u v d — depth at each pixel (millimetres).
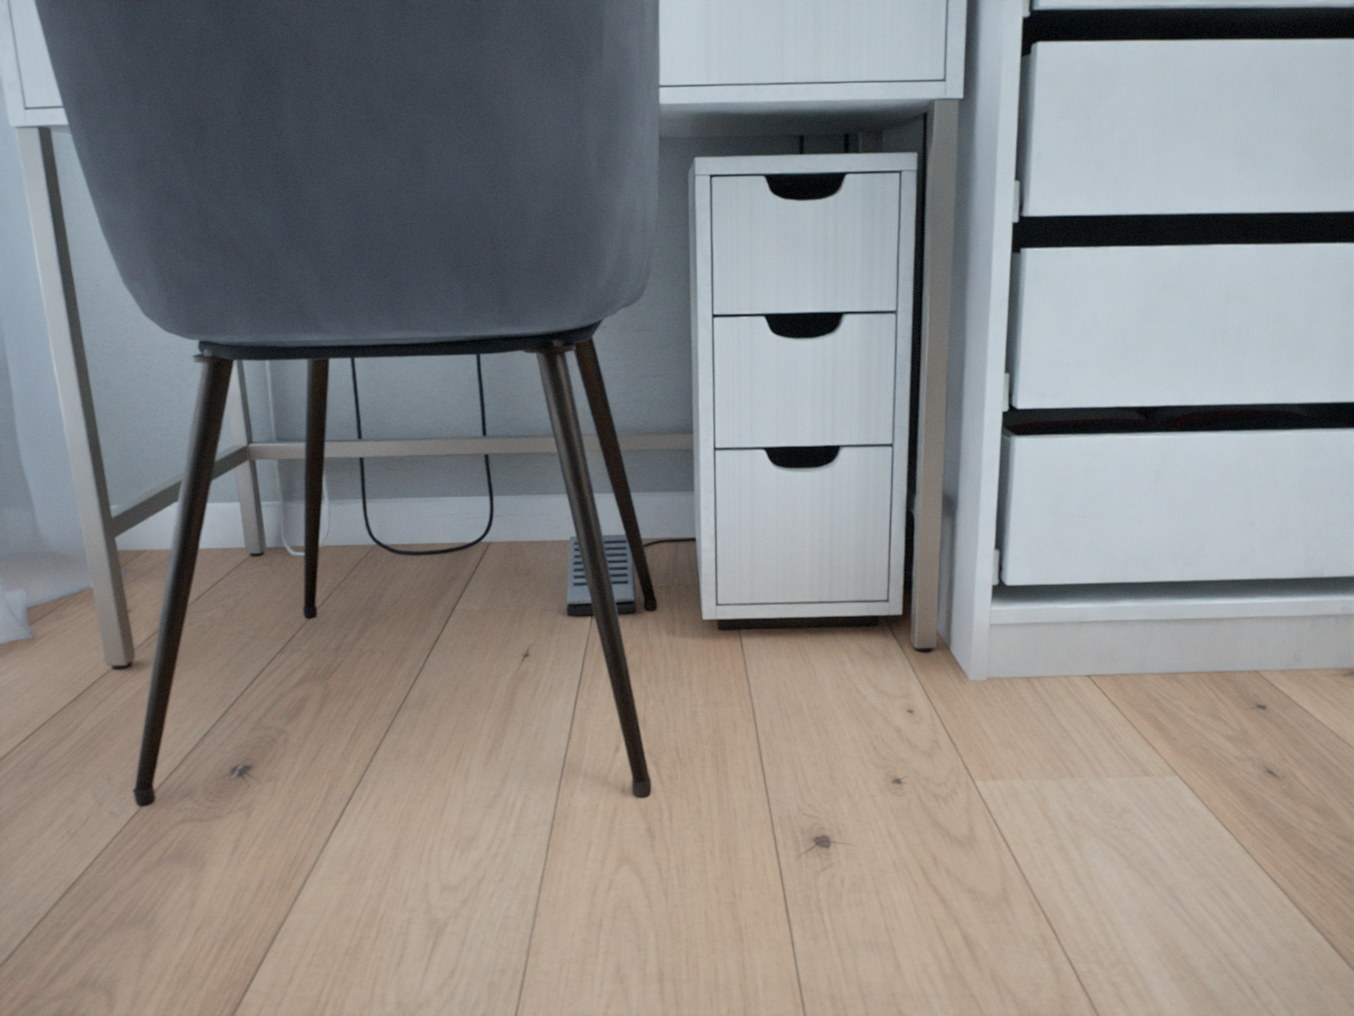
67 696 1187
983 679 1174
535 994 711
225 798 967
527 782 984
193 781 998
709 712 1115
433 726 1098
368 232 823
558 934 772
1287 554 1141
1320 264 1061
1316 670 1173
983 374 1097
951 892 808
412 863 862
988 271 1070
